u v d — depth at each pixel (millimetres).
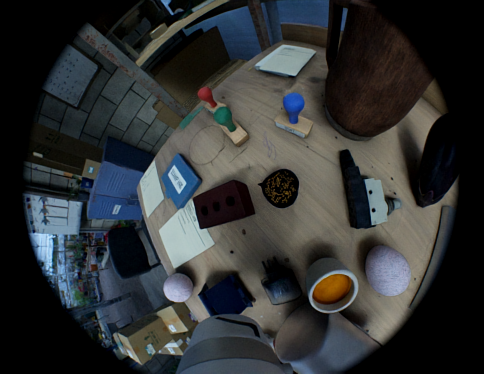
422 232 73
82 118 520
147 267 697
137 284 1480
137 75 198
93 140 695
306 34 215
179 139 308
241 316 85
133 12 182
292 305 131
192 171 240
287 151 196
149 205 297
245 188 191
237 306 142
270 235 175
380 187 109
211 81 524
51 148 271
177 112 359
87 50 267
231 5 261
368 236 118
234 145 236
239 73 295
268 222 182
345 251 127
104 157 609
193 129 295
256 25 267
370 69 57
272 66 236
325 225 149
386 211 99
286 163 192
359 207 118
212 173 239
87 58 299
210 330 62
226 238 199
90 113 556
